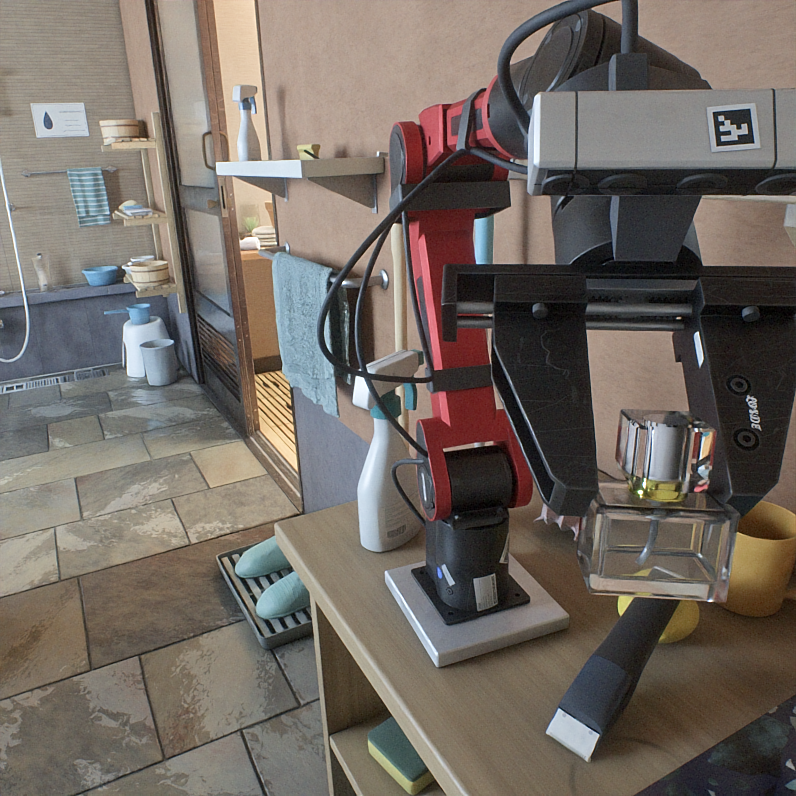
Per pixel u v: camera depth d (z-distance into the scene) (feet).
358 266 4.942
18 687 5.222
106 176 12.960
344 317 4.819
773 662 1.851
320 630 2.826
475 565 1.962
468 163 1.772
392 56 3.931
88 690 5.176
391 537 2.435
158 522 7.585
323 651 2.869
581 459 0.717
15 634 5.827
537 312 0.804
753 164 0.646
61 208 12.762
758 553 1.940
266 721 4.845
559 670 1.860
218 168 5.780
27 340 12.479
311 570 2.357
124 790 4.327
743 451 0.705
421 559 2.397
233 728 4.790
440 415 1.943
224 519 7.598
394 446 2.371
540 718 1.704
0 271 12.595
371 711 3.114
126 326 12.798
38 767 4.509
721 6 2.084
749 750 1.571
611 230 0.819
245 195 11.607
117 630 5.843
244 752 4.586
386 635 2.024
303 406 6.806
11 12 11.481
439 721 1.708
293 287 5.345
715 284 0.793
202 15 7.818
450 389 1.919
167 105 10.352
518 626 1.963
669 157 0.653
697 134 0.652
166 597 6.269
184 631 5.804
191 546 7.095
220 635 5.745
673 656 1.892
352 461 5.848
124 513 7.806
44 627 5.909
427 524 2.148
